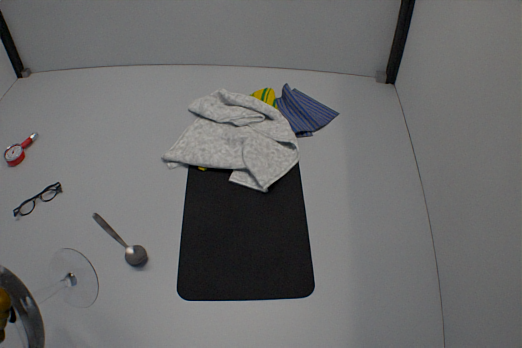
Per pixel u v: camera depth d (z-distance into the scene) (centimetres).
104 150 82.0
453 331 49.8
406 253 64.0
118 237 66.6
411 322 55.2
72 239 66.2
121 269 62.5
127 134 85.3
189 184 74.7
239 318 57.0
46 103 96.0
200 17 91.7
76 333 53.9
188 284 60.6
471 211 50.6
